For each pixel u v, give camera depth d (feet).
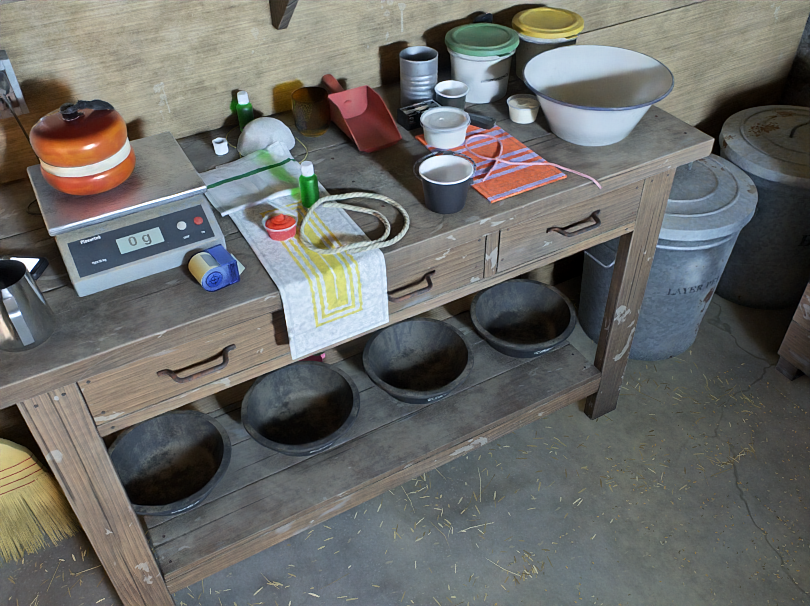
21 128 4.399
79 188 4.041
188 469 5.858
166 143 4.580
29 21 4.429
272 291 4.018
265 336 4.383
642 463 6.635
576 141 5.059
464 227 4.434
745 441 6.793
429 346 6.769
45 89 4.683
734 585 5.775
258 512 5.583
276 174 4.879
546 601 5.706
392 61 5.769
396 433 6.111
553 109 4.922
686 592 5.739
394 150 5.109
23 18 4.405
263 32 5.145
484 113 5.479
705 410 7.073
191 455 5.959
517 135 5.225
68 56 4.638
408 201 4.639
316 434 6.088
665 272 6.749
